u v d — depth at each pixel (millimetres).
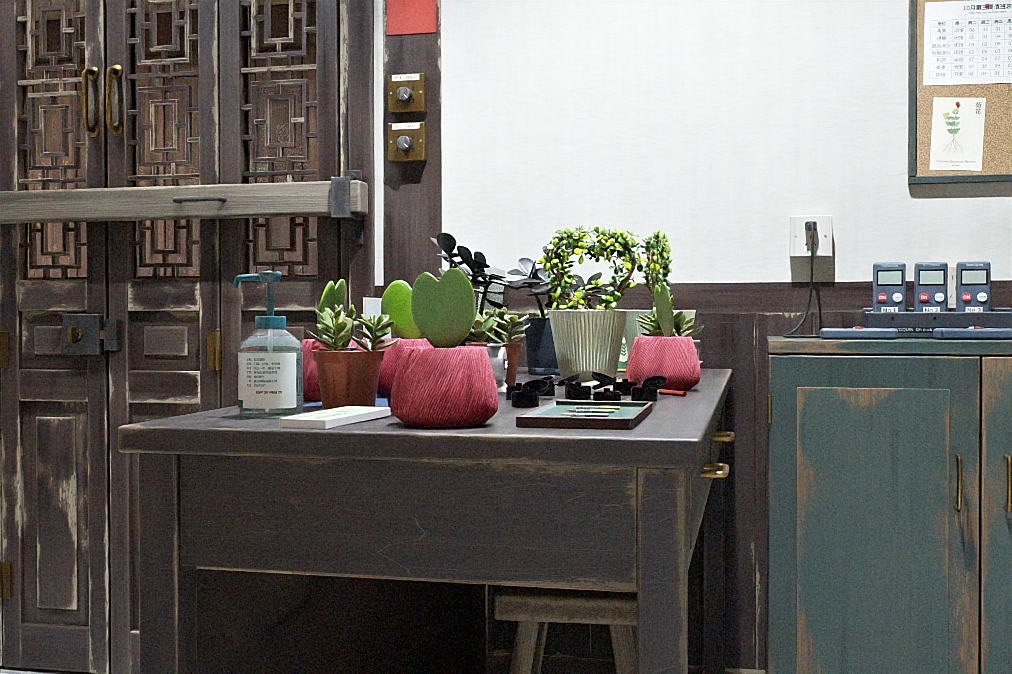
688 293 2434
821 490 2004
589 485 1077
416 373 1136
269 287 1273
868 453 1985
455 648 2341
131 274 2747
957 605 1957
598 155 2474
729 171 2410
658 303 1747
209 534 1168
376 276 2594
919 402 1964
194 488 1171
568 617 1722
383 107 2581
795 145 2378
